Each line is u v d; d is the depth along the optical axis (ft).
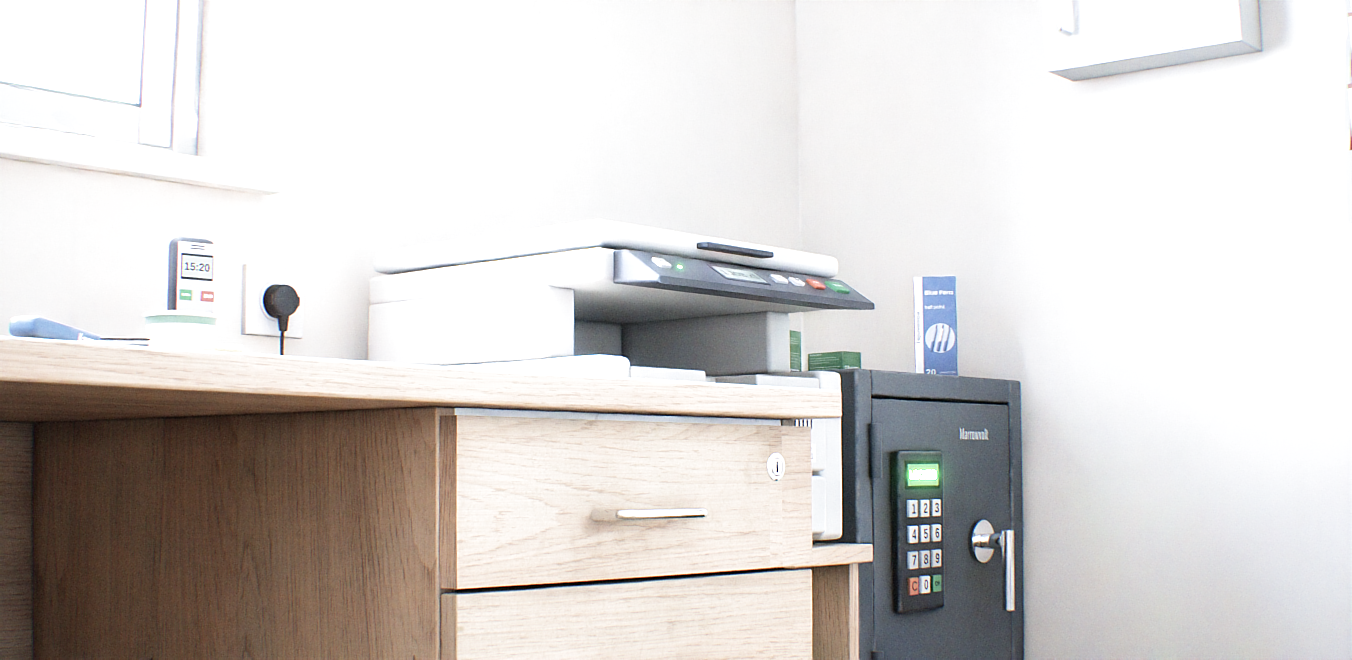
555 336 5.910
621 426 4.281
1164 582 7.474
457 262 6.256
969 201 8.330
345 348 6.658
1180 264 7.551
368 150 6.821
